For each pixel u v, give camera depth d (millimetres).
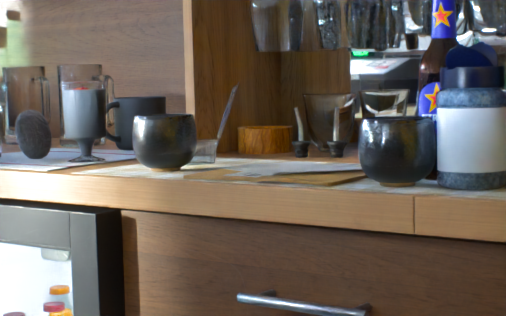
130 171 1301
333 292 1080
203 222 1185
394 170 1025
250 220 1148
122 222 1269
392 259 1031
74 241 1278
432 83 1082
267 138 1532
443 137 1013
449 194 982
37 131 1507
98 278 1258
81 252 1271
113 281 1280
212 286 1186
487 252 965
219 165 1355
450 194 982
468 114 991
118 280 1287
